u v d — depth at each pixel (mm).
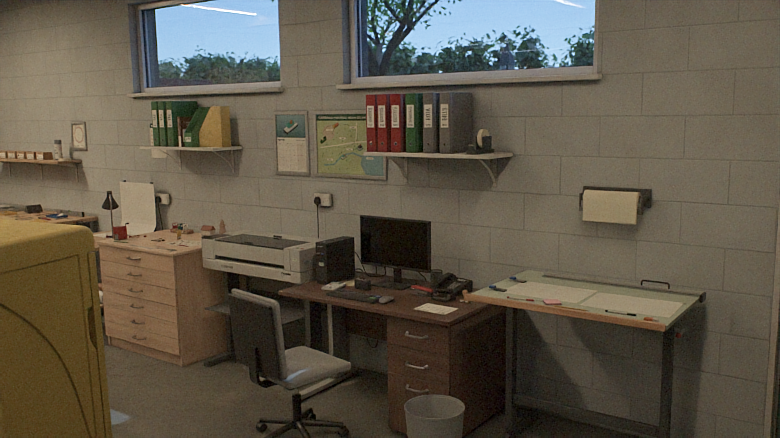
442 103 4257
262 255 4970
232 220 5874
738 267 3688
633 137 3910
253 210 5715
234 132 5724
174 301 5274
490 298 3637
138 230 6448
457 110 4300
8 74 7614
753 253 3639
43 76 7227
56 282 3455
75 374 3583
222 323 5644
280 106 5398
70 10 6807
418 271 4529
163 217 6397
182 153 6130
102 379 3717
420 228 4476
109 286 5740
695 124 3718
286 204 5495
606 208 3934
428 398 3828
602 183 4044
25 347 3344
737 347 3742
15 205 7891
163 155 6278
